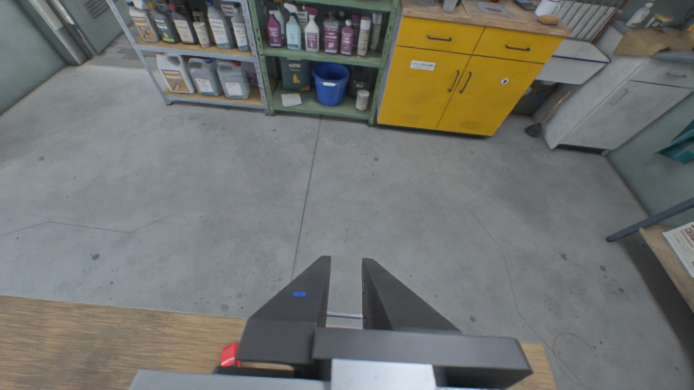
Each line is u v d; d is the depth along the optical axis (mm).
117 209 1555
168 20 1659
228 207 1625
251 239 1513
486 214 1756
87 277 1319
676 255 1426
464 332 1314
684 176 1691
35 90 2120
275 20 1617
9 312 446
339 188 1783
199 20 1651
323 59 1740
